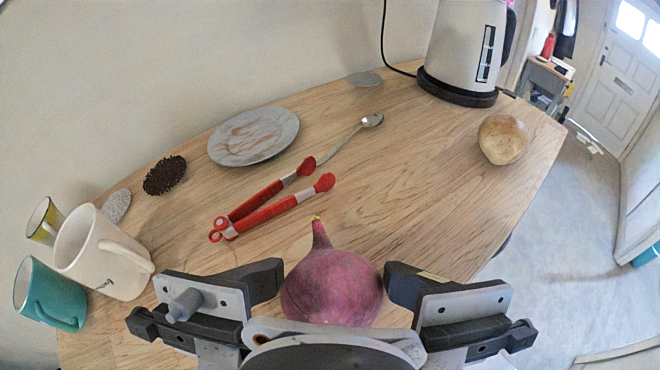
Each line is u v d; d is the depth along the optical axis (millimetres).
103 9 144
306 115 365
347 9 364
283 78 408
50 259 266
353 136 320
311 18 346
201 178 291
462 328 68
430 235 214
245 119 355
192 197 270
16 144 132
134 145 312
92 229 130
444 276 186
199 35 268
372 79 376
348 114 358
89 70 186
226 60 323
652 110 654
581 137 1628
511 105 371
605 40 883
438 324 73
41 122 161
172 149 346
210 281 81
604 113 1349
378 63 504
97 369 112
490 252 193
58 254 117
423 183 257
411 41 504
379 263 201
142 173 314
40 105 147
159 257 214
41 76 126
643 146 835
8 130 109
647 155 729
